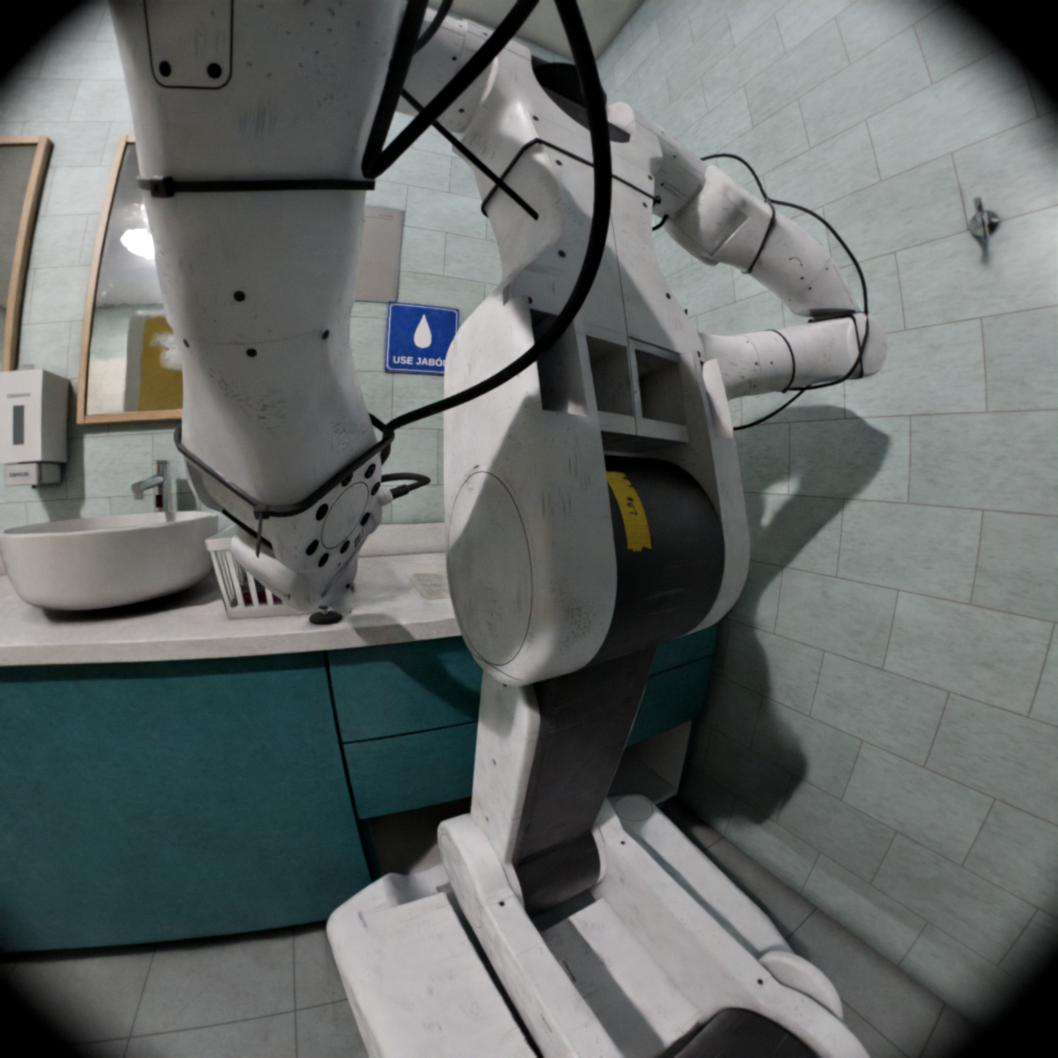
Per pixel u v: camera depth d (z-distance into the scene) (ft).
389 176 2.999
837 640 2.133
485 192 1.001
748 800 2.652
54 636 1.177
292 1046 1.177
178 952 1.496
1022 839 1.011
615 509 0.767
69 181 1.791
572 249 0.816
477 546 0.895
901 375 1.676
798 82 1.687
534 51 3.322
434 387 3.497
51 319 1.972
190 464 0.574
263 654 1.545
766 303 2.412
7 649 1.012
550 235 0.831
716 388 1.020
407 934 1.178
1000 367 1.204
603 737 1.121
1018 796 1.075
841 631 2.111
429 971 1.029
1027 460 1.151
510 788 1.086
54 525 1.723
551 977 0.841
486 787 1.248
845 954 1.541
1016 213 0.967
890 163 1.405
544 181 0.822
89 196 1.903
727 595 0.958
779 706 2.500
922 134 1.203
